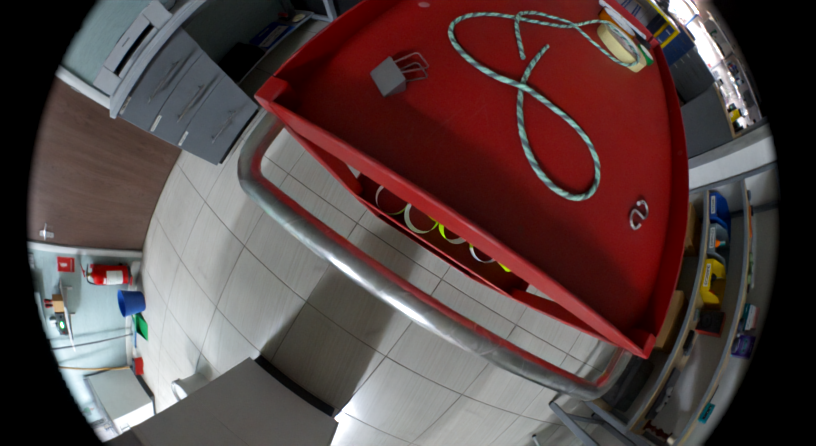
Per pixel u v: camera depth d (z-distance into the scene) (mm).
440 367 896
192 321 916
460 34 179
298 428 606
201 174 1039
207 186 1027
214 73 629
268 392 699
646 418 319
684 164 136
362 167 152
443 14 184
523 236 152
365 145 162
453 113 165
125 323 787
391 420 853
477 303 936
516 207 155
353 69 172
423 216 482
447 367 895
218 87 697
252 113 995
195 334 904
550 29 185
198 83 586
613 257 148
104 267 541
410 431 840
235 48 949
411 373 894
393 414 859
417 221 481
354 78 171
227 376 613
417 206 161
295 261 968
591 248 149
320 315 934
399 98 167
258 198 146
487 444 810
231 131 933
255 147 155
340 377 891
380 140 162
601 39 188
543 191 156
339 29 159
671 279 120
